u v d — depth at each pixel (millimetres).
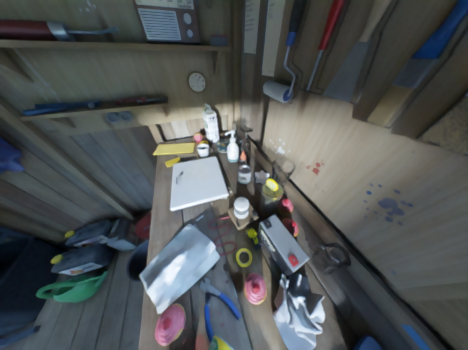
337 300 361
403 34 209
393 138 249
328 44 308
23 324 858
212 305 351
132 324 882
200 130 1118
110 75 674
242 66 825
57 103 635
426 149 217
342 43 284
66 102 676
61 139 805
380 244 315
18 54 541
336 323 330
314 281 390
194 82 821
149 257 432
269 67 596
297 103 434
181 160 820
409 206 253
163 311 323
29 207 982
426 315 281
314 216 484
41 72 589
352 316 339
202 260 405
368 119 262
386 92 228
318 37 324
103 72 659
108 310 929
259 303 336
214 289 366
